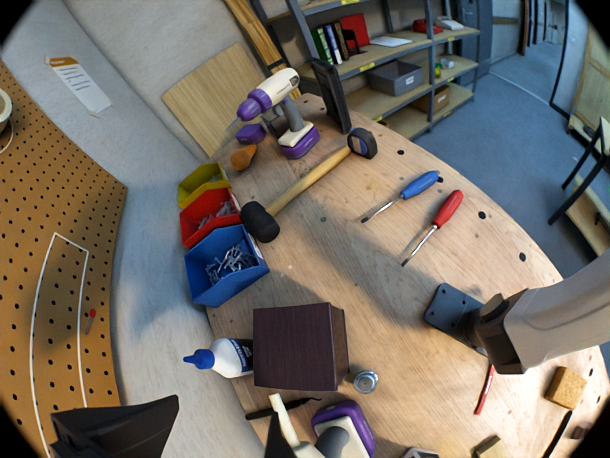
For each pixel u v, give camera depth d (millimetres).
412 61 1367
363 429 184
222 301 402
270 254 430
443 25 920
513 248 247
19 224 83
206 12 600
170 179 678
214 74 874
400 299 298
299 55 1025
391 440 182
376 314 301
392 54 844
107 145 375
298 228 437
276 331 239
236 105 1043
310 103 698
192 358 196
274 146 624
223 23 692
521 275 220
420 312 276
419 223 346
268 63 866
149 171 553
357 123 545
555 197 799
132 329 223
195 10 563
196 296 368
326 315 229
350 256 367
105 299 192
